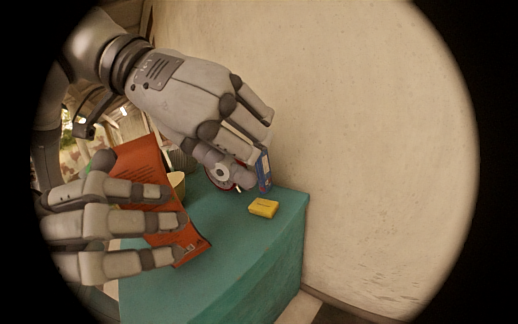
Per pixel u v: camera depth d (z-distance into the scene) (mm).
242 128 105
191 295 109
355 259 261
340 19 113
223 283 127
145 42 68
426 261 108
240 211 265
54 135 92
